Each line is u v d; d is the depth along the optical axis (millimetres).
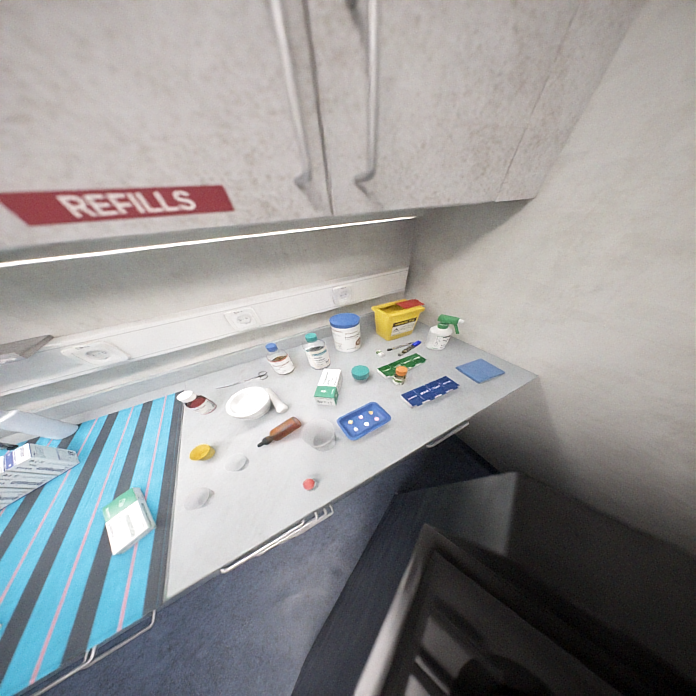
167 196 187
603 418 512
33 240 171
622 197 333
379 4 146
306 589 771
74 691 634
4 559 335
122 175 168
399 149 245
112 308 468
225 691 616
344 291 684
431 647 235
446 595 265
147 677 644
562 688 210
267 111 179
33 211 161
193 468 438
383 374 614
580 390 523
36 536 358
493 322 627
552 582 124
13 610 289
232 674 638
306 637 684
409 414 511
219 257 492
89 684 642
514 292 537
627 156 312
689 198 289
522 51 231
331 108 195
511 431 789
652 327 375
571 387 537
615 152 319
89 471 448
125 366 576
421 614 236
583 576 125
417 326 874
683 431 408
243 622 719
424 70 206
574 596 120
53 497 409
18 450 411
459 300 688
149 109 153
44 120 138
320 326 815
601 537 139
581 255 404
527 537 141
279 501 376
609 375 460
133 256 422
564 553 134
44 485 430
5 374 428
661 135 284
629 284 372
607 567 128
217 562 315
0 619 283
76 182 160
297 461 435
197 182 190
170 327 512
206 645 685
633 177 317
